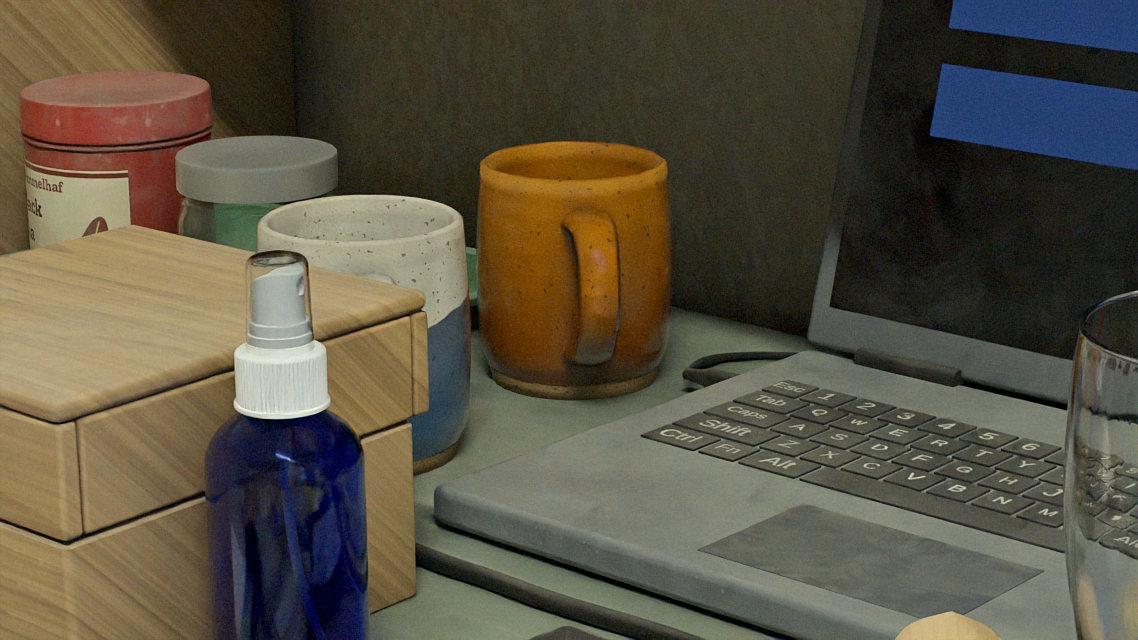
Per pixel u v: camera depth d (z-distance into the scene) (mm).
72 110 1142
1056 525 874
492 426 1038
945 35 1043
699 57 1183
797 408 1001
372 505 837
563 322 1055
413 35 1307
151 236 912
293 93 1373
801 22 1139
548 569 886
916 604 808
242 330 795
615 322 1024
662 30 1194
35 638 756
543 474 931
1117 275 987
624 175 1110
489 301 1073
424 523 930
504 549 905
